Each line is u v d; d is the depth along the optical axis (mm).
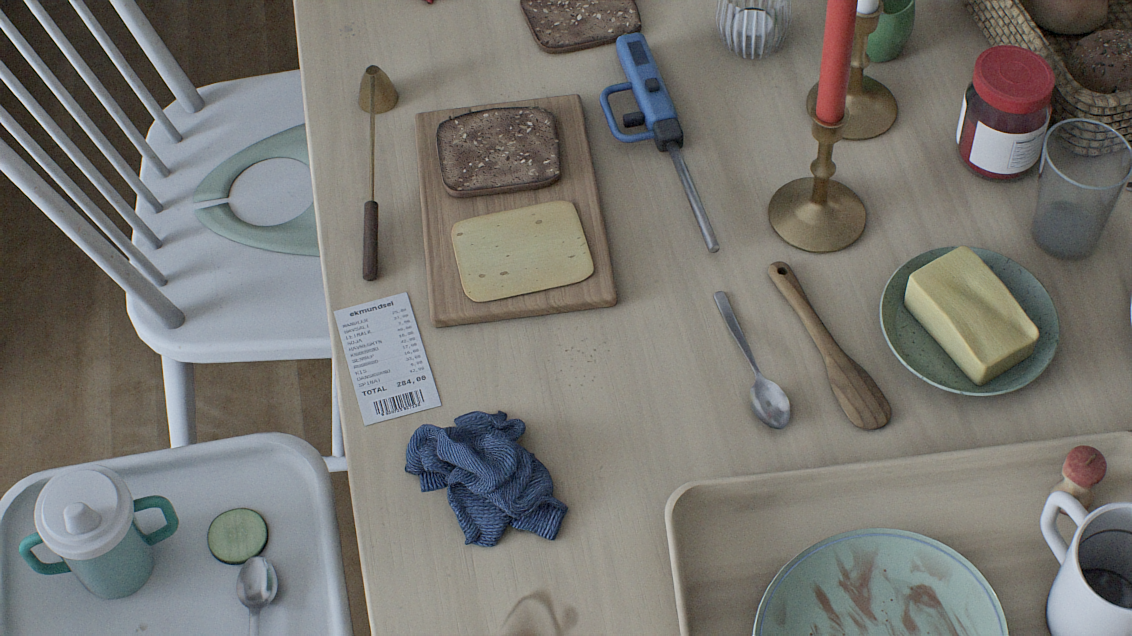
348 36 1349
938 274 1112
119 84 2389
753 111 1273
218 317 1526
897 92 1281
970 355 1080
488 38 1338
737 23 1308
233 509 1098
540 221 1190
